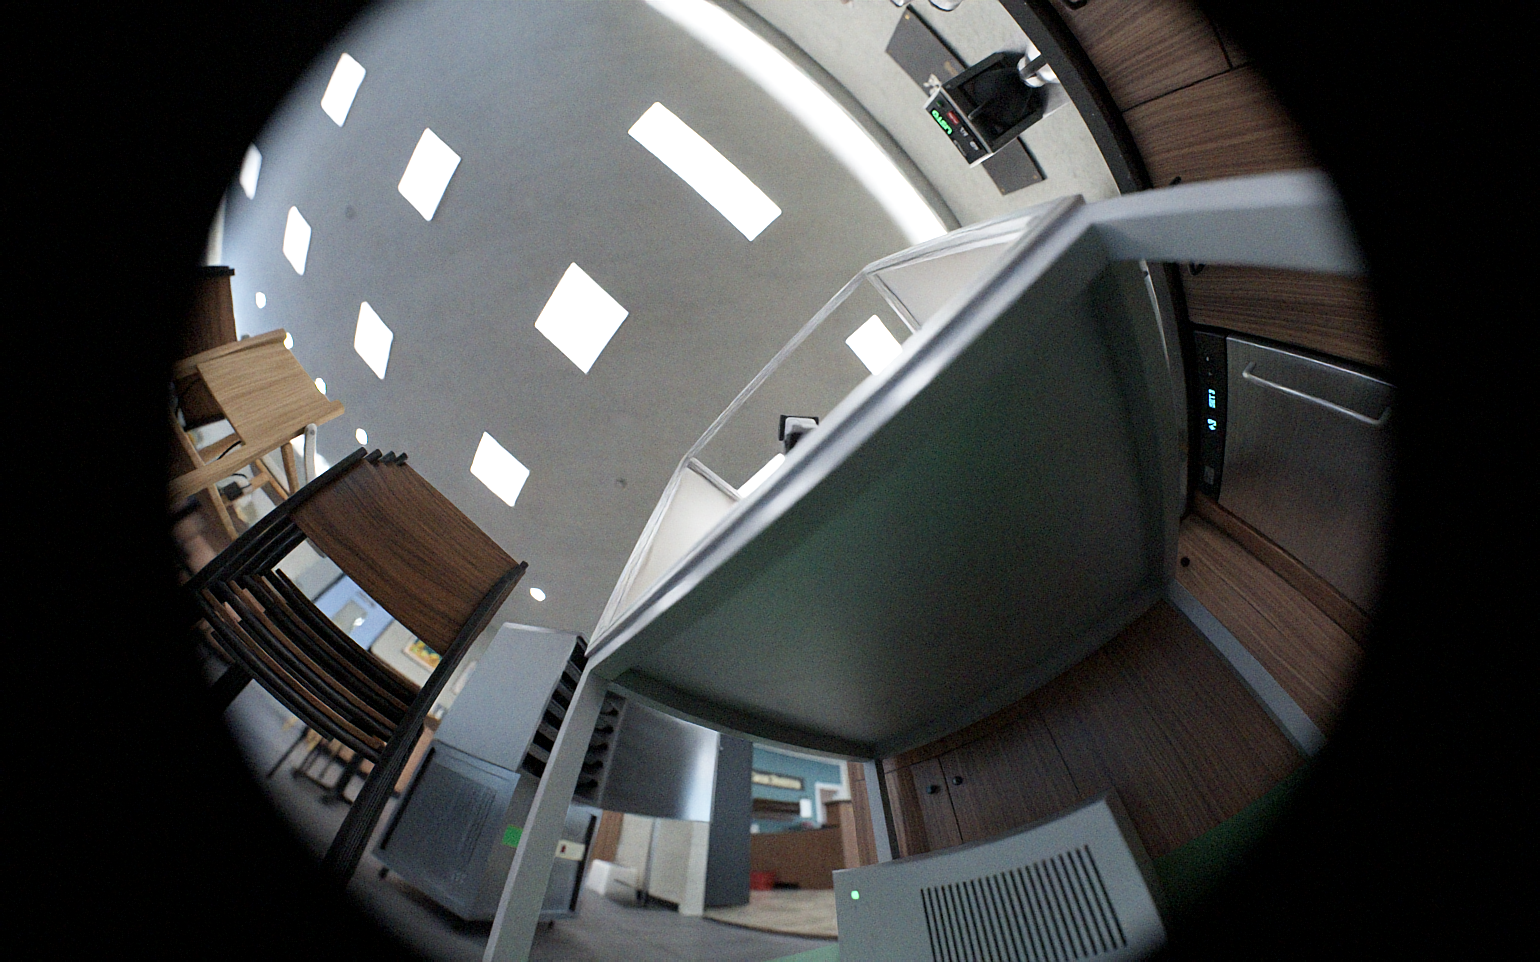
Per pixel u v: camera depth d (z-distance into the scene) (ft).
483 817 1.697
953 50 2.097
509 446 7.987
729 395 7.620
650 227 5.805
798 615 1.551
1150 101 0.539
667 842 5.137
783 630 1.609
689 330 6.896
